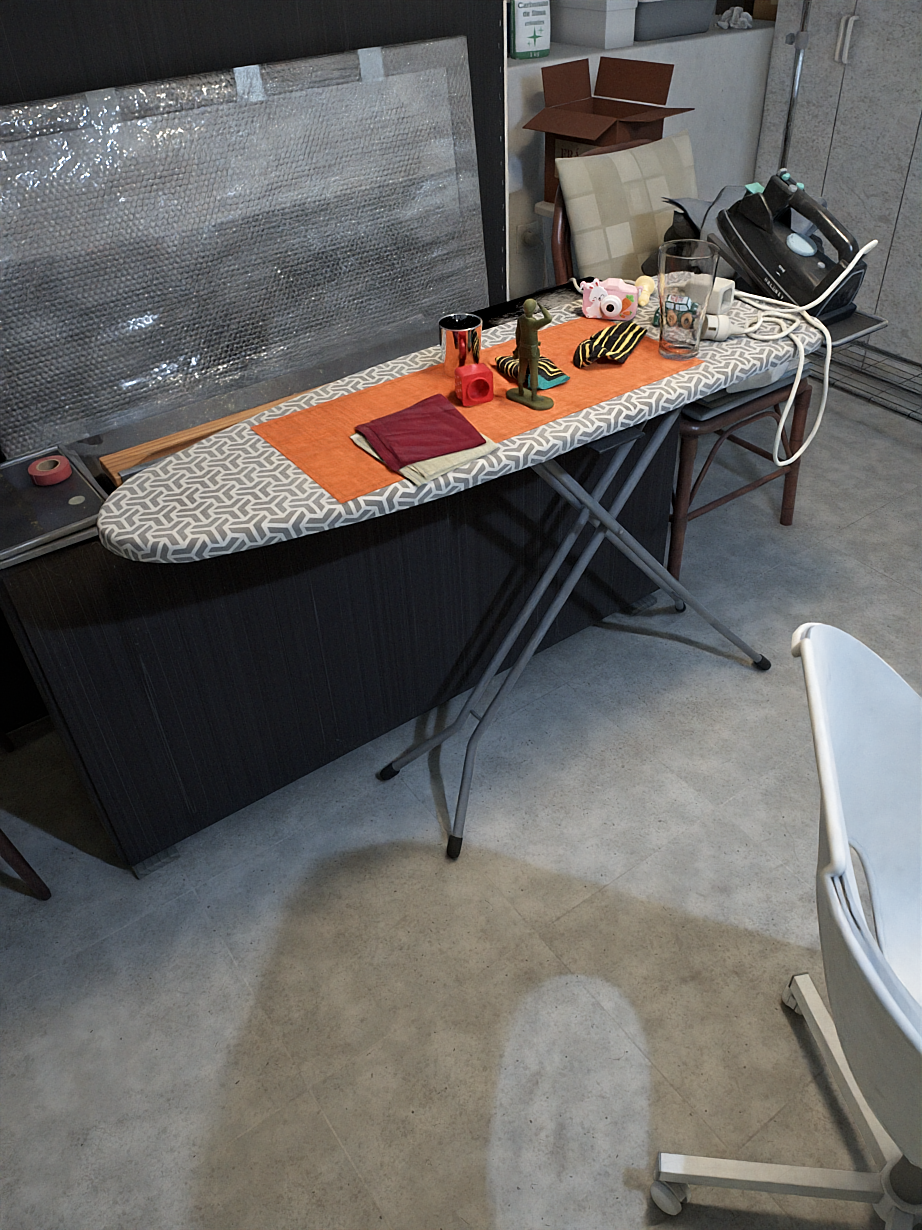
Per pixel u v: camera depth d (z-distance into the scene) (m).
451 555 1.791
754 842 1.738
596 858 1.726
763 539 2.501
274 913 1.661
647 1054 1.436
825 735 0.701
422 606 1.816
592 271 2.179
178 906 1.679
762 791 1.832
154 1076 1.437
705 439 2.939
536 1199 1.282
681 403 1.351
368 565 1.675
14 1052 1.474
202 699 1.604
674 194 2.223
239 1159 1.338
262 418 1.311
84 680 1.444
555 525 1.931
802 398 2.304
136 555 1.093
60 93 1.476
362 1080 1.422
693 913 1.627
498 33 1.869
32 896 1.706
